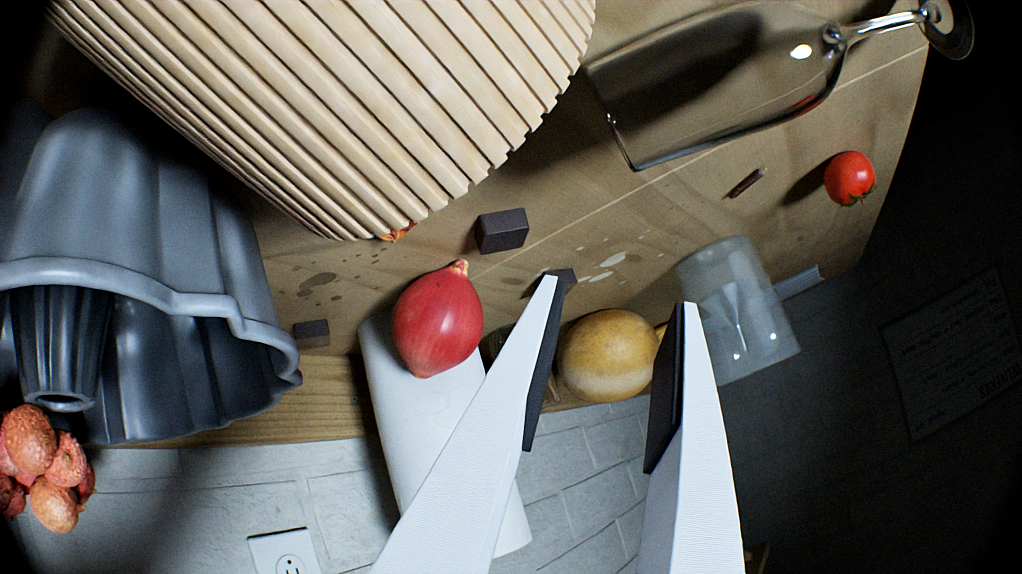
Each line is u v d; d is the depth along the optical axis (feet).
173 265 0.424
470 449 0.270
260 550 1.190
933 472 3.774
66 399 0.536
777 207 1.531
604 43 0.661
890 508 4.035
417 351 1.182
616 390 2.027
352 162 0.280
